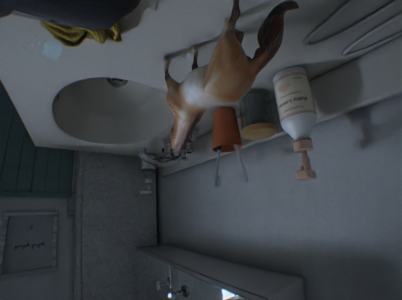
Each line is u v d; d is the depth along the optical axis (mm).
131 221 886
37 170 1029
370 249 288
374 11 226
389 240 270
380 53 281
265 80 387
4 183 924
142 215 922
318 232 365
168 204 901
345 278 312
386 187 281
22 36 234
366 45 283
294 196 418
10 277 855
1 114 971
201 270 485
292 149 433
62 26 208
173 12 228
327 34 265
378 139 295
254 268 470
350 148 332
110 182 869
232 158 590
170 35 266
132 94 659
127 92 646
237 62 178
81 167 809
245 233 520
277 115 447
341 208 335
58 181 1086
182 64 331
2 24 216
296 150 329
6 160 948
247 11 231
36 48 256
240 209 545
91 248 760
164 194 944
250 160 532
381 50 280
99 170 851
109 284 764
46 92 364
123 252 832
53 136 596
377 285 274
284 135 453
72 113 608
